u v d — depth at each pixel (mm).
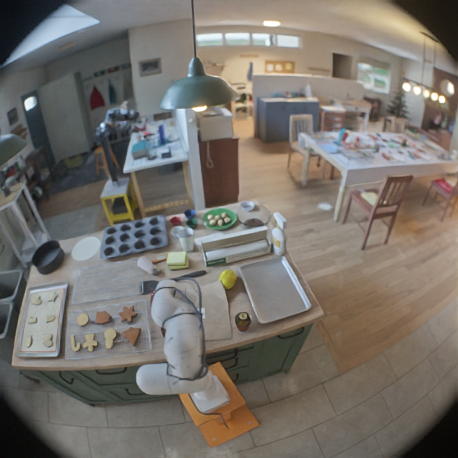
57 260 1241
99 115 5242
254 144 4715
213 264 1243
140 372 499
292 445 1182
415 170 2616
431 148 3074
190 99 658
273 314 1029
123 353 873
